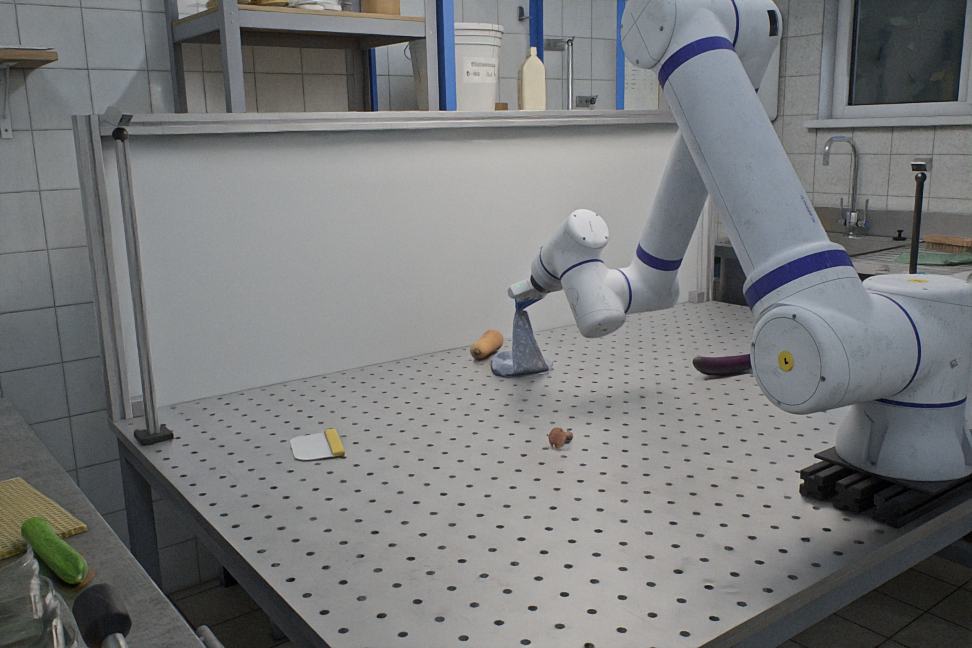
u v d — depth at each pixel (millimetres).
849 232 3203
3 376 2188
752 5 1457
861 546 1178
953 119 2892
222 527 1286
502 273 2369
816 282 1208
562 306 2519
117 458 2395
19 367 2208
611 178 2553
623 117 2501
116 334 1755
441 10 2294
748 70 1508
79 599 364
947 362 1251
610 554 1174
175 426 1743
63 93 2172
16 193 2143
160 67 2305
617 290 1778
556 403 1827
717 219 3775
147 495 1828
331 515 1317
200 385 1917
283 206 1965
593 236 1779
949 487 1314
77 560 926
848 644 2218
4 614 852
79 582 921
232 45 1982
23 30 2098
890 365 1193
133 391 1833
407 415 1774
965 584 2489
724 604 1044
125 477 1805
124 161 1562
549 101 3149
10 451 1338
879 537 1202
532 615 1031
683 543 1199
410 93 2787
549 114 2326
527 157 2356
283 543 1230
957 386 1267
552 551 1186
